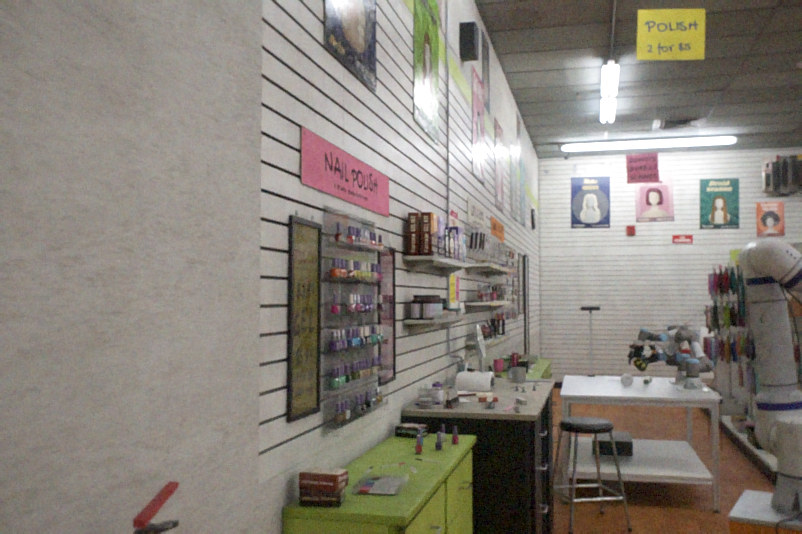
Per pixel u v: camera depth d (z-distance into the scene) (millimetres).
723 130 10218
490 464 3315
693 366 5392
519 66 7400
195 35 1688
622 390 5463
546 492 4287
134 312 1451
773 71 7574
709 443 7403
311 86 2382
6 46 1142
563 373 11975
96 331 1339
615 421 8736
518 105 8859
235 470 1848
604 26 6315
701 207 11584
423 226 3479
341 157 2639
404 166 3545
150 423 1498
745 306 7906
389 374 3220
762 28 6360
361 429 2843
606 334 11846
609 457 5633
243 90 1917
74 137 1289
